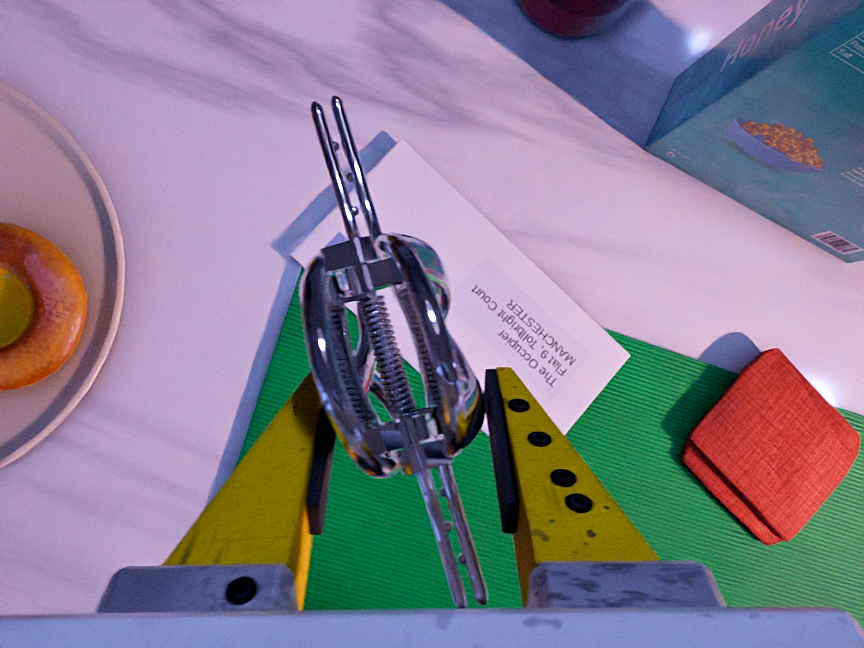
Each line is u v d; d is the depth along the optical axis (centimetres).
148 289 44.1
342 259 9.8
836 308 52.0
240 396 44.6
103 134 44.2
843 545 50.4
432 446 9.7
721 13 51.8
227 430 44.4
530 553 8.8
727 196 51.0
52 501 42.5
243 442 44.5
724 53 43.5
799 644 5.6
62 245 42.4
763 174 46.1
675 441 48.8
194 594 7.7
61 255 40.3
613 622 5.8
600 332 48.2
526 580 9.1
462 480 46.2
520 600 46.4
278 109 46.1
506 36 49.0
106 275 42.7
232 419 44.5
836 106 36.9
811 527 50.1
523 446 10.4
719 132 43.9
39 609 42.0
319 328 8.8
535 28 49.4
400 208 46.4
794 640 5.6
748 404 48.8
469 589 45.9
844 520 50.6
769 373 49.2
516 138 48.7
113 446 43.2
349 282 9.9
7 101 42.3
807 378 51.2
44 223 42.3
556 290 47.9
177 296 44.4
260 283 45.3
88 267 42.6
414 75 47.8
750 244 51.1
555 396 47.4
